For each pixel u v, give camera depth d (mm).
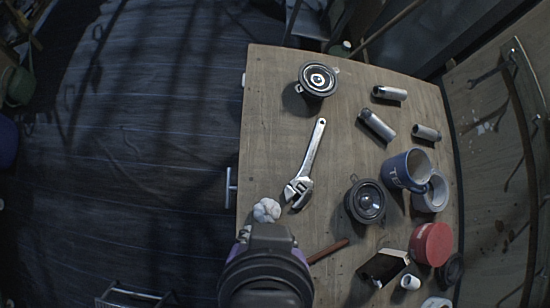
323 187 462
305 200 434
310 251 428
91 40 1288
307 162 457
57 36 1224
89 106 1190
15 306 635
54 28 1230
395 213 481
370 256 447
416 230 468
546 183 234
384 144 516
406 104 563
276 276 130
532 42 237
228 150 1311
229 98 1385
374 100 540
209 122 1325
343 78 536
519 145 330
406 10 651
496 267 347
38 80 1116
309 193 439
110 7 1384
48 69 1156
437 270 456
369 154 501
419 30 2018
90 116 1178
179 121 1291
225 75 1417
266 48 515
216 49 1451
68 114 1141
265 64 504
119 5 1404
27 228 886
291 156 464
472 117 490
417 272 459
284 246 151
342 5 1447
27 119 1037
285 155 462
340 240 433
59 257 925
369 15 1034
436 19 2230
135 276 1038
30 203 936
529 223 278
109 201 1104
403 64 1781
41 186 992
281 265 132
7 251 759
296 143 473
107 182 1125
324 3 1426
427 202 455
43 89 1118
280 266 130
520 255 282
